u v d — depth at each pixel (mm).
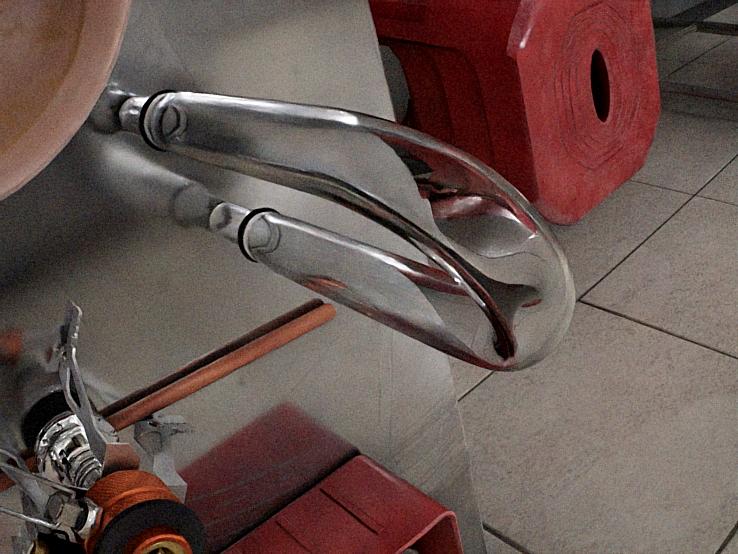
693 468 548
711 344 672
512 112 665
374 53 279
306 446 315
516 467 604
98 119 216
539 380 694
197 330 262
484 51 647
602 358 698
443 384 365
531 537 535
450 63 691
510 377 709
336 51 268
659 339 700
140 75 220
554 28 651
